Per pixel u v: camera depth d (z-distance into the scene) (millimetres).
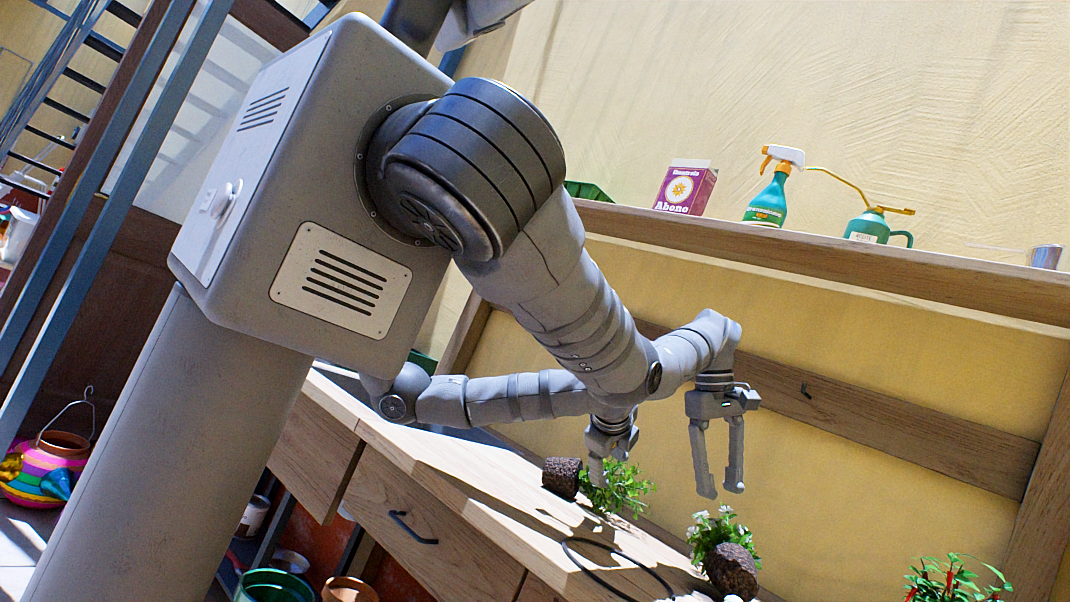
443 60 2353
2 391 2166
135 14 3264
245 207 456
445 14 645
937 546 982
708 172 1358
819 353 1195
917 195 1182
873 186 1241
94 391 2386
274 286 455
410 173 395
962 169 1148
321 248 471
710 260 1416
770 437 1199
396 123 452
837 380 1132
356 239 488
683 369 802
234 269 440
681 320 1410
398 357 530
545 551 763
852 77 1351
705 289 1398
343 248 482
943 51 1246
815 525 1099
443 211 399
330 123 460
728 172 1467
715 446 1261
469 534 861
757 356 1240
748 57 1546
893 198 1208
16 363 2183
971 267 914
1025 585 857
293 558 1909
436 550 888
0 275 3105
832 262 1121
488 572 819
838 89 1362
